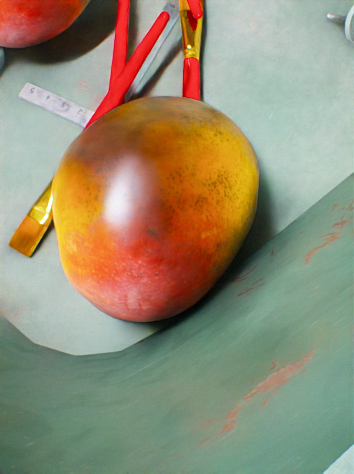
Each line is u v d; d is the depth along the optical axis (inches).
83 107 21.36
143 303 16.00
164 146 15.68
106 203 15.35
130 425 12.27
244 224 16.88
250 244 19.22
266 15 22.52
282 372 10.72
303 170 20.39
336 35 22.20
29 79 21.82
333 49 22.02
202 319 16.46
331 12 22.25
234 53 22.03
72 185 15.81
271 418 9.60
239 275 17.87
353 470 7.61
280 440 8.89
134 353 17.15
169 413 11.92
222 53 22.04
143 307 16.12
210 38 22.24
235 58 21.96
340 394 8.92
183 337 16.16
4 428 12.44
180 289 16.07
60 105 21.40
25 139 21.08
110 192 15.37
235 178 16.43
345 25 21.37
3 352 16.44
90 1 22.84
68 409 13.70
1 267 19.47
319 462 7.86
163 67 21.89
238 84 21.62
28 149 20.95
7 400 13.79
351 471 7.61
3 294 18.94
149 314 16.40
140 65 20.43
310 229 17.27
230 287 17.39
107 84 21.71
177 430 11.00
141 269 15.43
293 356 10.99
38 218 19.68
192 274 15.98
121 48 21.20
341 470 7.62
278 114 21.23
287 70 21.77
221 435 10.03
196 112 16.70
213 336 14.70
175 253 15.53
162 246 15.38
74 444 11.78
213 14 22.57
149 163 15.49
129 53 22.10
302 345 11.14
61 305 19.19
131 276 15.48
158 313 16.47
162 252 15.40
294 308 12.93
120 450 11.30
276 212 19.68
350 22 21.24
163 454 10.36
